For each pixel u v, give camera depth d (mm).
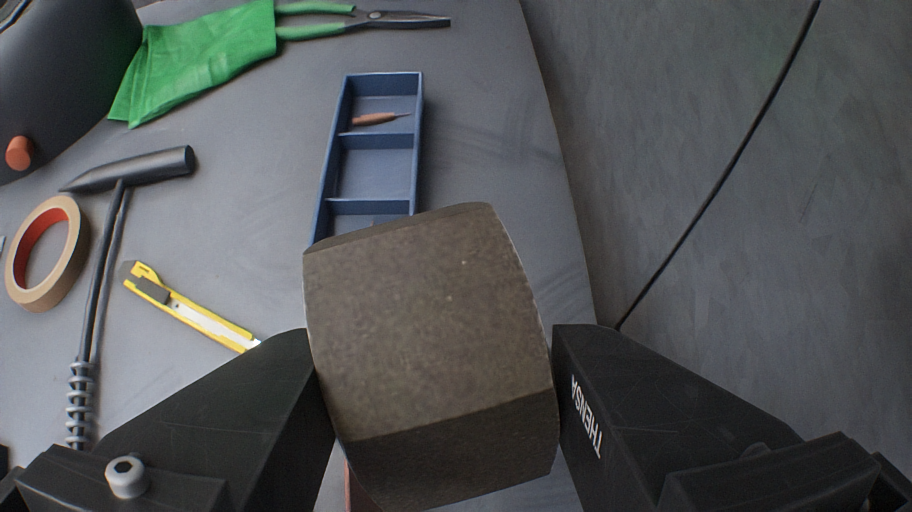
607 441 77
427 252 110
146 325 273
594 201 337
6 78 261
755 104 139
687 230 205
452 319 105
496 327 104
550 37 417
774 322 137
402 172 326
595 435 84
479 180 328
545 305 284
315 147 343
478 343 103
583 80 337
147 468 52
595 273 343
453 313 105
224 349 268
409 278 108
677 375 93
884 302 83
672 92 202
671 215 218
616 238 297
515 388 99
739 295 160
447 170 332
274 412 81
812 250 116
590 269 354
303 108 364
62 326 269
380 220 307
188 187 327
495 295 106
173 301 276
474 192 323
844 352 99
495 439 107
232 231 308
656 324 239
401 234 112
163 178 332
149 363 261
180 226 310
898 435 71
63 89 315
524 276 108
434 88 373
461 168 332
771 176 135
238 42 384
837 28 87
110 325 272
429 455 105
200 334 272
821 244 111
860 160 90
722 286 173
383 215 309
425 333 104
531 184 326
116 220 314
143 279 276
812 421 111
